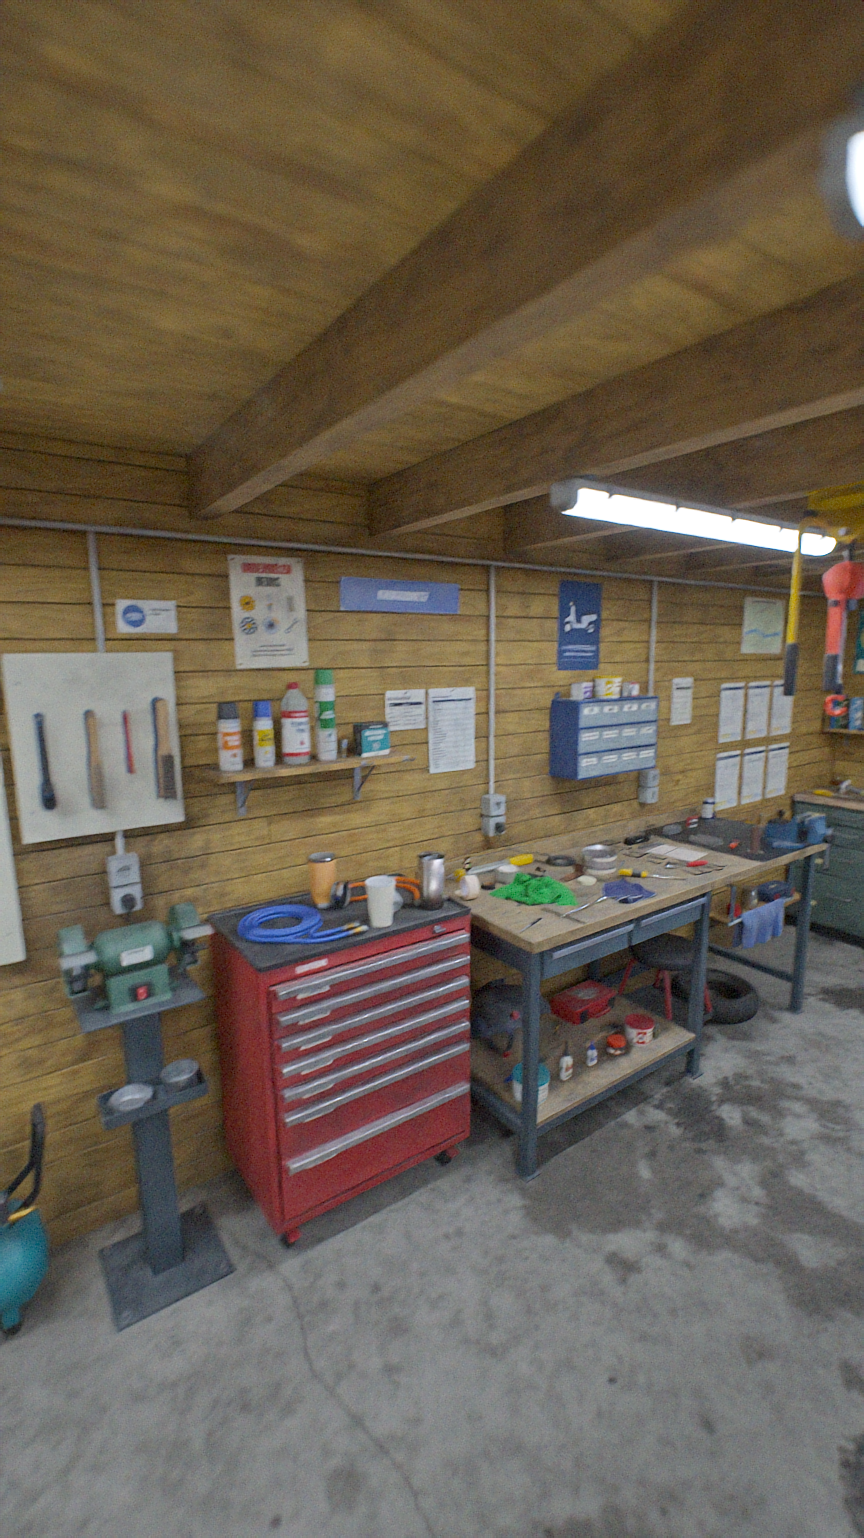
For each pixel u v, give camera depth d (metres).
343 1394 1.573
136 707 1.867
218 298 1.057
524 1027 2.164
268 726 2.001
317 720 2.112
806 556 2.802
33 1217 1.739
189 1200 2.159
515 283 0.782
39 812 1.763
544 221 0.735
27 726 1.720
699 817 3.553
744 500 1.791
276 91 0.664
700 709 3.489
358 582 2.255
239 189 0.808
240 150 0.744
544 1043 2.686
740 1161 2.297
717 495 1.852
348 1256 1.950
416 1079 2.068
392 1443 1.469
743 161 0.553
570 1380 1.598
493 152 0.753
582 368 1.338
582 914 2.250
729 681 3.608
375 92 0.668
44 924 1.848
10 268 0.959
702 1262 1.911
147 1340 1.703
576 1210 2.105
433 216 0.865
